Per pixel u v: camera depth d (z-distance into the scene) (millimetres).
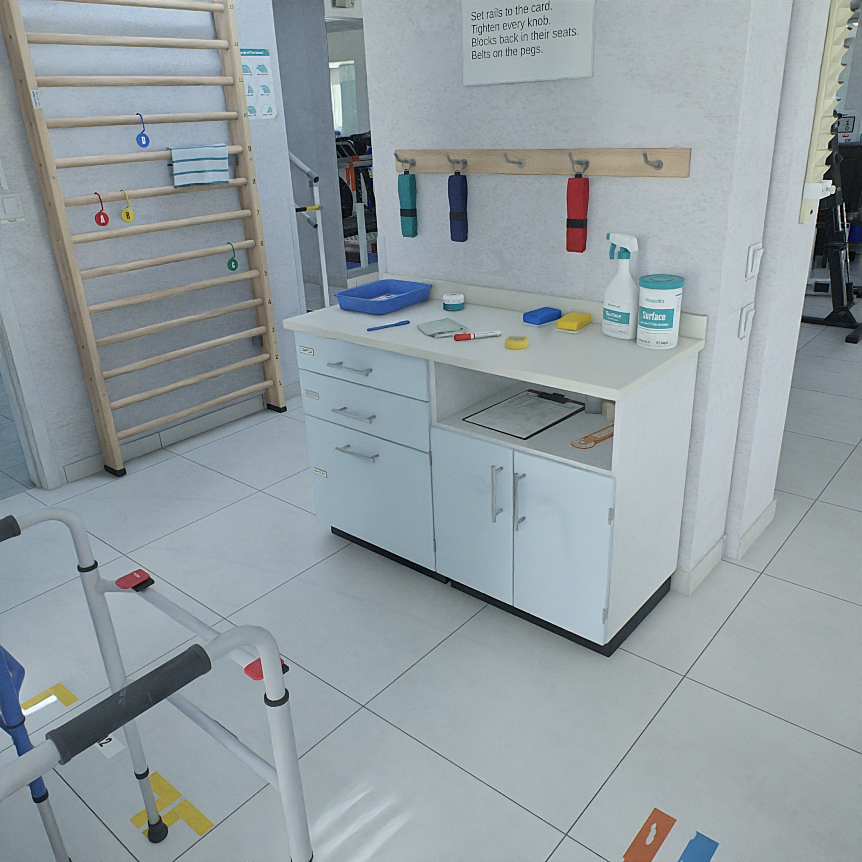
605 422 2079
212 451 3457
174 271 3375
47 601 2415
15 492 3152
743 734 1789
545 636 2151
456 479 2132
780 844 1523
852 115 6170
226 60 3257
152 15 3045
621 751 1758
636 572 2039
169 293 3264
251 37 3405
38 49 2757
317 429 2486
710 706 1876
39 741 1864
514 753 1766
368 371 2200
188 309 3473
